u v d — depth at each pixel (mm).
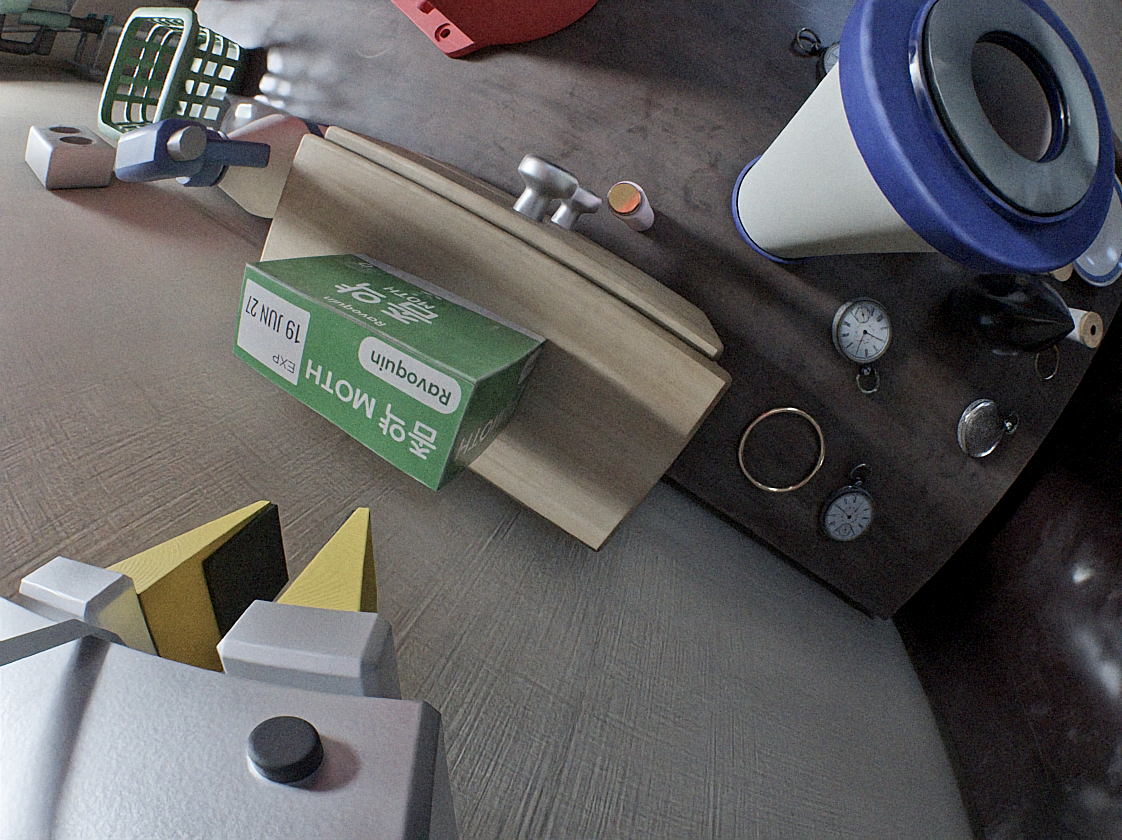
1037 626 208
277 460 179
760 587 304
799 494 328
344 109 322
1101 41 392
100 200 245
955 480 287
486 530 217
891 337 266
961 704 237
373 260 191
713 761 157
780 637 261
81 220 211
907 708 253
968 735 210
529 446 204
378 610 150
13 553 73
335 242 198
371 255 195
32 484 92
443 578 179
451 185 183
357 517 94
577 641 186
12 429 97
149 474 132
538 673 162
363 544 80
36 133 193
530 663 165
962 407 270
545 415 198
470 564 193
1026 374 244
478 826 101
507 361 145
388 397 133
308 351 136
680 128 271
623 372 183
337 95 319
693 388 178
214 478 151
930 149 59
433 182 184
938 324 260
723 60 246
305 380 140
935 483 293
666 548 286
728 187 276
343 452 207
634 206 211
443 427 130
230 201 386
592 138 288
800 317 290
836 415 303
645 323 176
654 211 294
